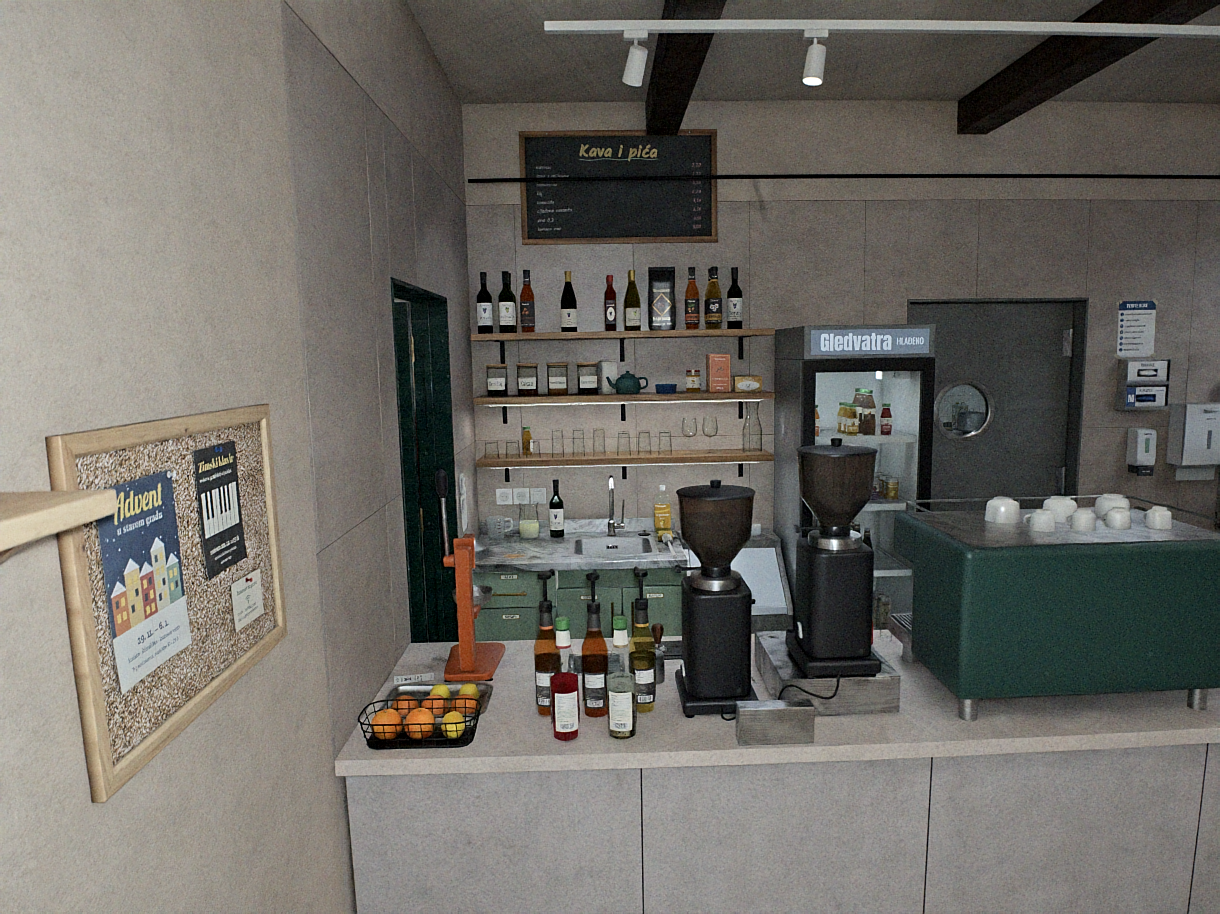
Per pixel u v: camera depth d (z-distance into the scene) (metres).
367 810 1.981
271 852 1.535
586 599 3.764
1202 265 4.240
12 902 0.848
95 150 1.032
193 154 1.295
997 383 4.405
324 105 1.949
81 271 1.002
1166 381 4.243
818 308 4.221
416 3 2.852
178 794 1.204
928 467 3.710
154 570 1.132
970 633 1.957
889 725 2.034
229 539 1.371
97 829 1.003
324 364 1.922
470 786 1.979
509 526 4.321
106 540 1.022
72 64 0.984
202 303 1.321
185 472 1.233
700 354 4.238
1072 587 1.948
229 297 1.421
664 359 4.237
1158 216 4.197
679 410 4.277
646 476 4.323
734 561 4.031
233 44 1.444
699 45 2.867
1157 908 2.081
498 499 4.309
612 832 2.006
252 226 1.522
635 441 4.294
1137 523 2.163
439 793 1.979
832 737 1.978
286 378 1.681
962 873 2.049
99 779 0.986
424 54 3.134
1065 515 2.197
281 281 1.662
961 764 2.005
